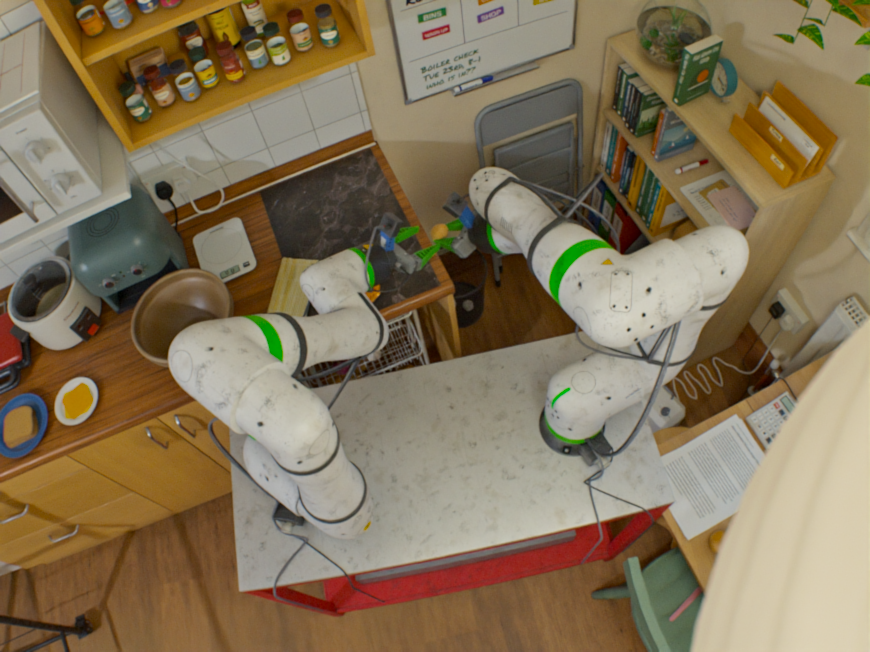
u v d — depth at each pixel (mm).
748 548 151
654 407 2150
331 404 1304
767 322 2240
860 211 1583
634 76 2029
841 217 1667
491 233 1371
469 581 2033
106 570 2302
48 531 1984
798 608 111
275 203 1913
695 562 1446
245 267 1783
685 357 1192
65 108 1190
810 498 127
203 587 2244
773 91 1635
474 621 2103
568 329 2618
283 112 1761
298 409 855
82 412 1617
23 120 1044
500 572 2037
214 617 2185
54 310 1607
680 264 890
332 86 1756
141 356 1698
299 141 1872
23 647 2159
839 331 1725
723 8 1767
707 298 935
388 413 1530
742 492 1510
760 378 2390
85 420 1617
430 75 1856
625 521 2214
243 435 1539
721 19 1800
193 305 1723
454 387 1545
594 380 1246
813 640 102
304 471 918
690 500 1518
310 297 1344
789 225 1730
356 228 1830
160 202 1835
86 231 1551
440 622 2112
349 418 1534
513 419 1489
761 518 151
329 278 1323
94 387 1647
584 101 2225
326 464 928
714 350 2440
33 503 1789
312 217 1868
